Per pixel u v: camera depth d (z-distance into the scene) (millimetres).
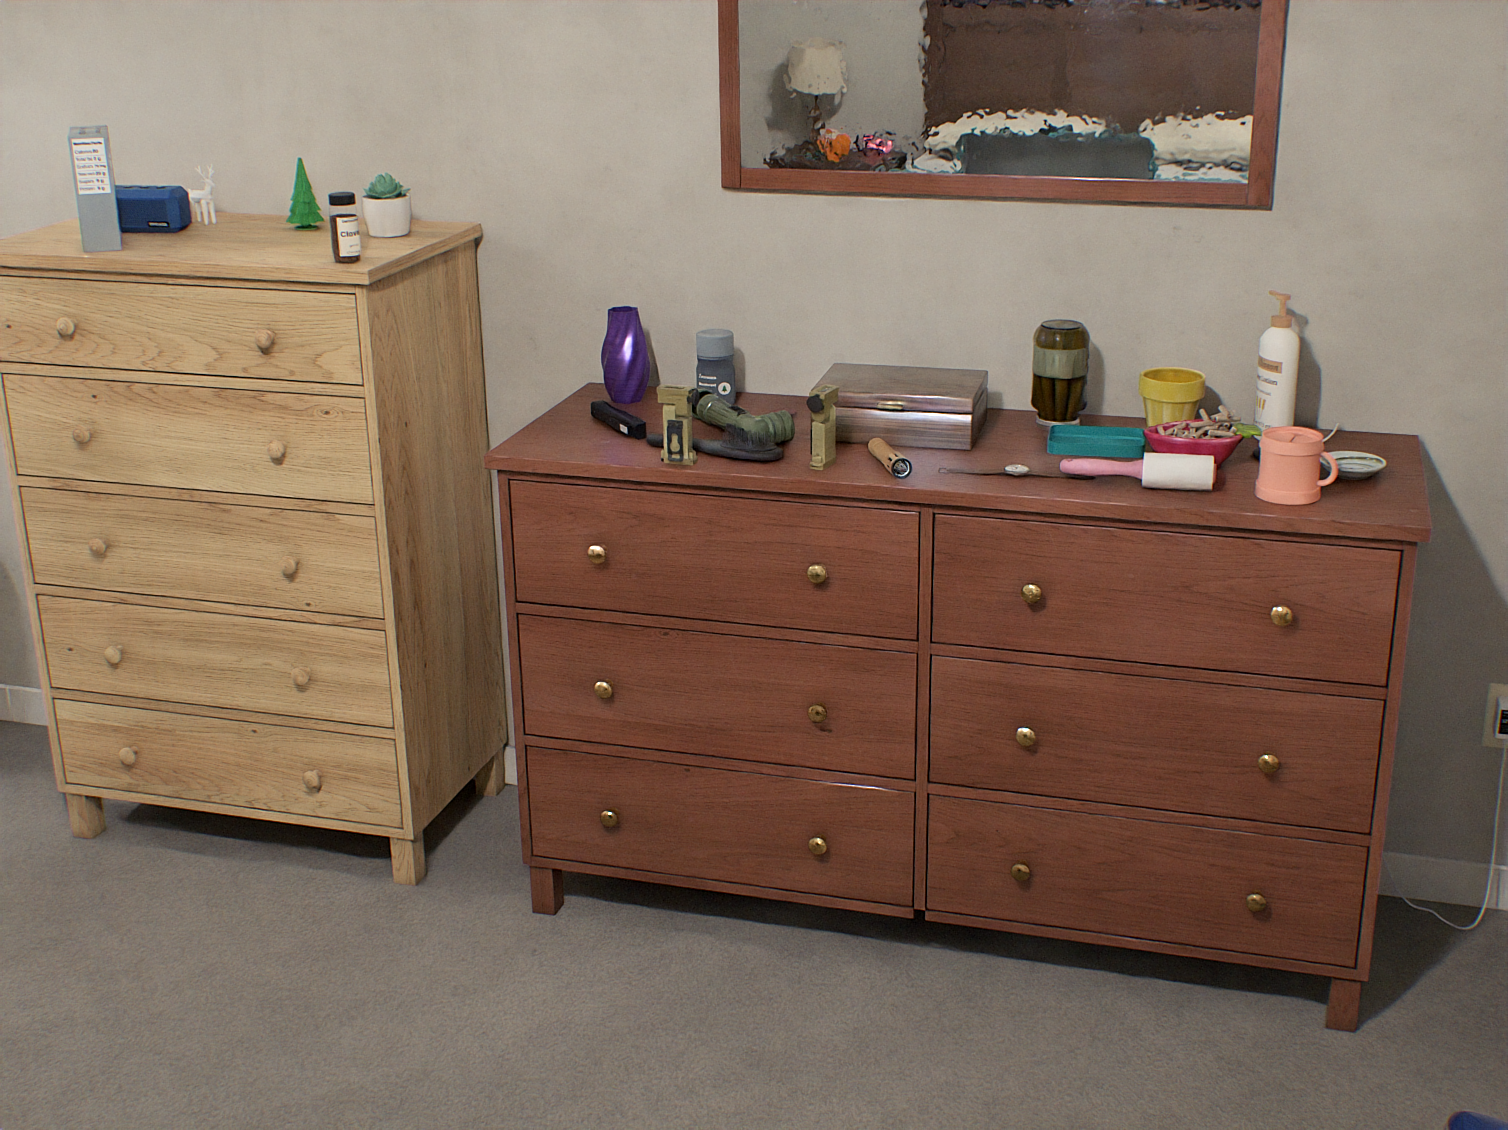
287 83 3345
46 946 3169
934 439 2942
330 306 2985
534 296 3350
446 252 3224
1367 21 2815
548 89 3212
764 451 2882
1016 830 2924
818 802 3006
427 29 3237
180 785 3404
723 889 3112
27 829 3560
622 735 3068
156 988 3045
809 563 2869
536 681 3079
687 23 3106
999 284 3107
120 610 3308
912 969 3069
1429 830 3217
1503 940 3128
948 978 3042
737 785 3038
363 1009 2981
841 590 2869
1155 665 2767
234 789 3372
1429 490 3023
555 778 3133
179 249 3110
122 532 3249
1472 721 3132
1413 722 3161
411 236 3195
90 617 3332
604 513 2939
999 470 2817
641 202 3234
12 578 3898
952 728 2895
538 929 3200
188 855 3457
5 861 3445
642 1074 2810
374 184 3178
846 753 2962
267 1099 2764
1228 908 2867
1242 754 2776
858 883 3036
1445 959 3076
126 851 3474
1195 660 2747
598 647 3024
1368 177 2889
